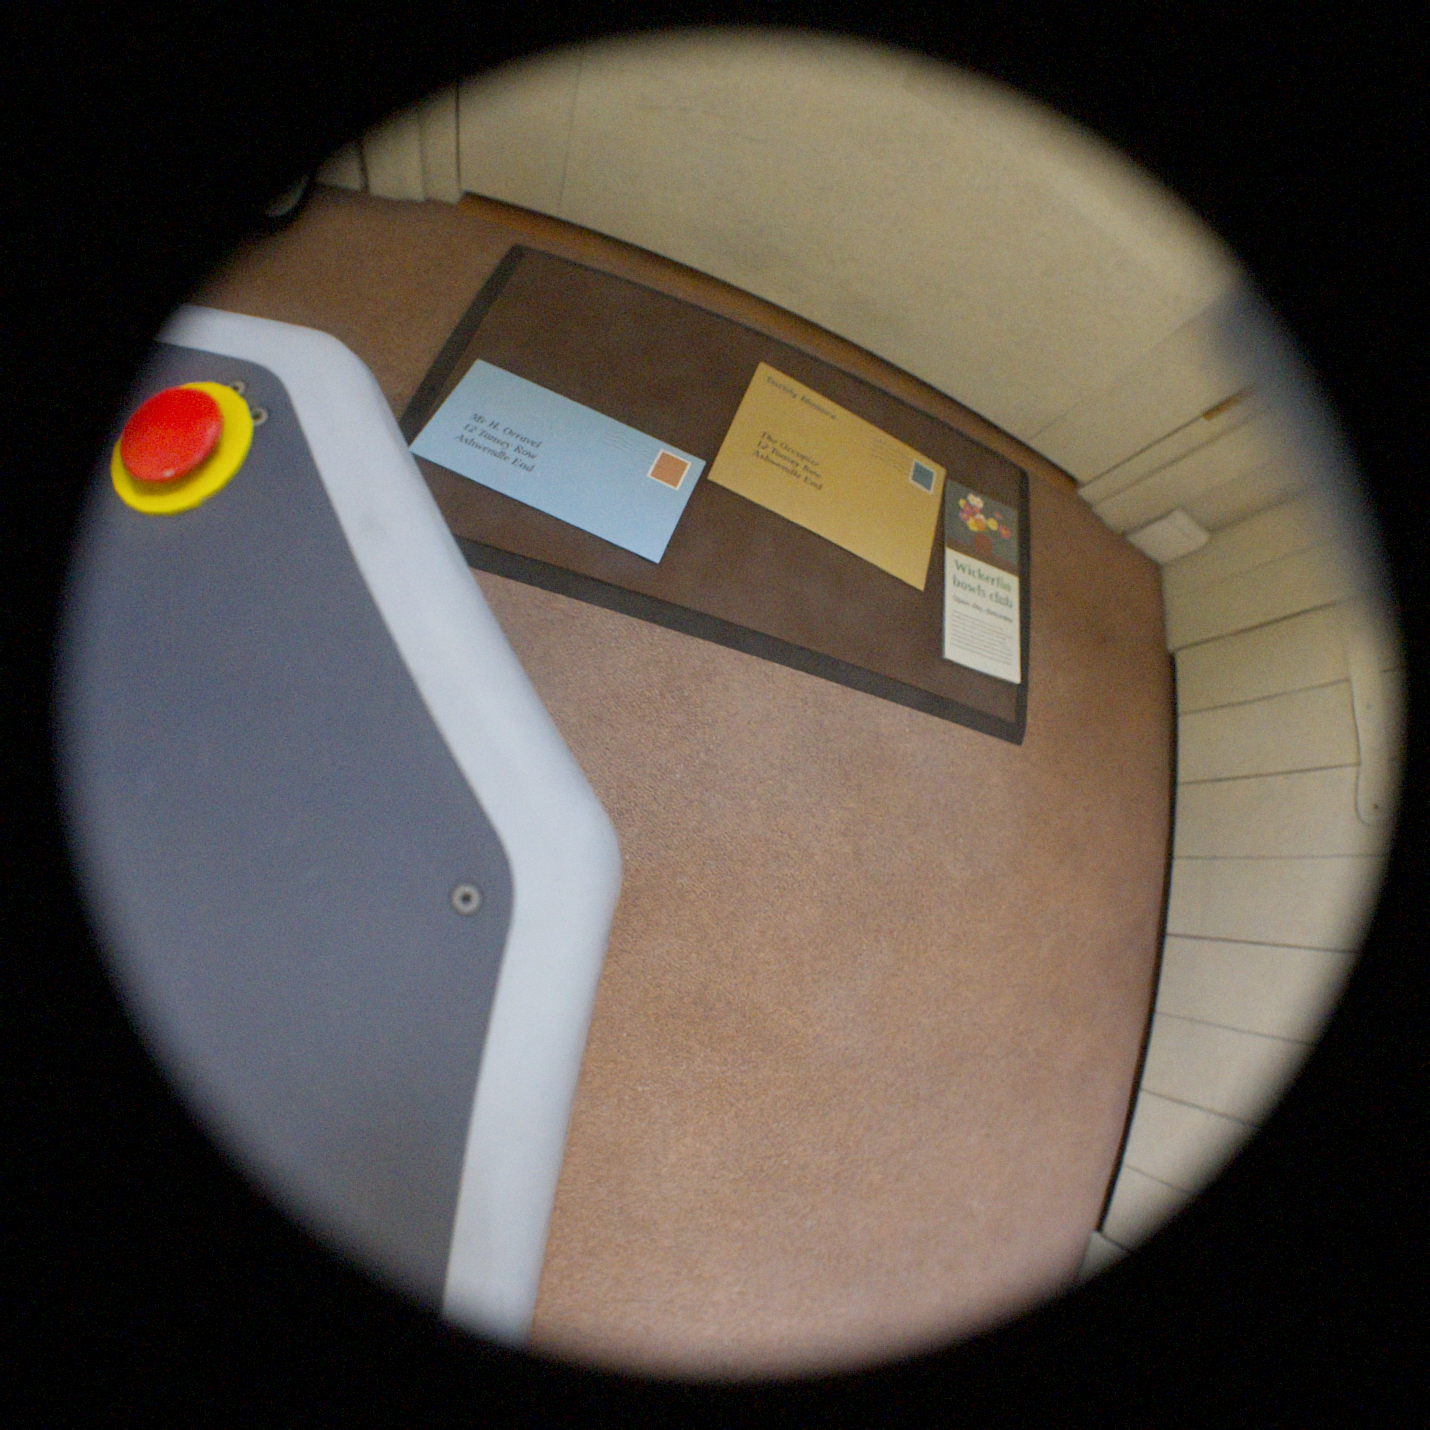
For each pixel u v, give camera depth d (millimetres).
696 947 402
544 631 410
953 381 564
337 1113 111
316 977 117
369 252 413
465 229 450
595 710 411
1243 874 493
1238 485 545
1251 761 521
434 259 434
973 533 561
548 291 457
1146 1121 483
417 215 436
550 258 470
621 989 378
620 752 412
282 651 129
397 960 125
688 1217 355
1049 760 554
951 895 482
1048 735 559
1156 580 700
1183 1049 482
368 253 413
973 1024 466
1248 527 580
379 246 417
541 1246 131
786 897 432
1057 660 586
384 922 126
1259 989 431
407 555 147
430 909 130
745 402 498
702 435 478
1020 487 618
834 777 465
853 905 449
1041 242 384
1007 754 534
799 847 443
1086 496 663
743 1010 403
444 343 423
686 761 427
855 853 458
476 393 414
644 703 424
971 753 518
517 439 419
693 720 435
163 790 111
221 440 128
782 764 452
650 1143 360
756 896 424
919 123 320
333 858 124
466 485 401
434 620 146
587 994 149
